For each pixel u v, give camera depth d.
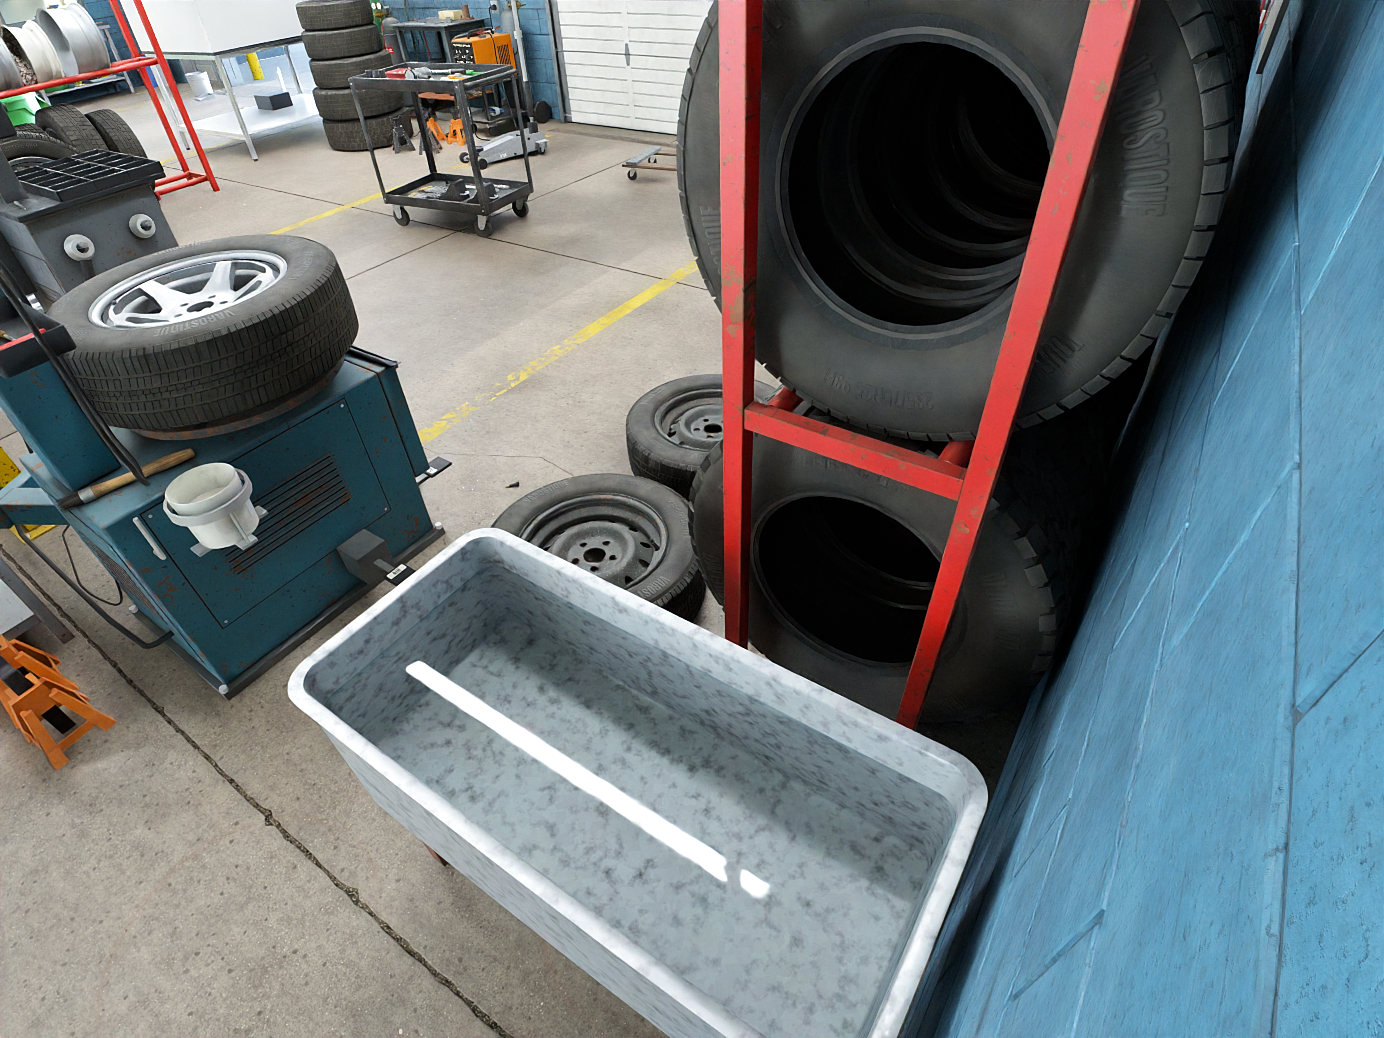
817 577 1.865
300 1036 1.306
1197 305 1.483
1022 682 1.330
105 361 1.450
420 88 3.923
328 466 1.926
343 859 1.565
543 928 1.072
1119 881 0.394
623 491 2.187
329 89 6.000
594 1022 1.320
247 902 1.495
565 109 6.707
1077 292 0.849
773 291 1.098
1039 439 1.331
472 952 1.417
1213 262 1.504
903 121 1.476
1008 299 0.935
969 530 1.055
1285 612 0.315
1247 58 1.305
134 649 2.034
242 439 1.731
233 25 5.675
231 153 6.534
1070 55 0.716
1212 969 0.240
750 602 1.655
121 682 1.945
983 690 1.381
